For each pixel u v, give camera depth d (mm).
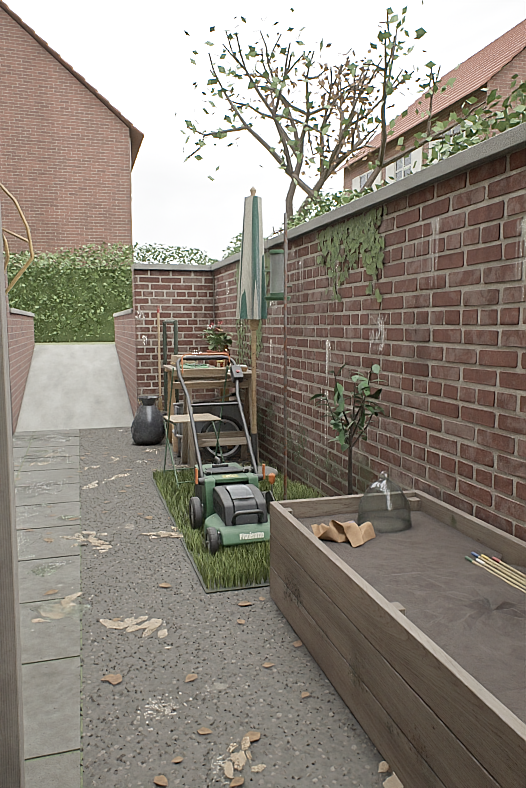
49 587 2773
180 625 2422
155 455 5548
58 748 1732
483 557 2179
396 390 3021
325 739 1762
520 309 2163
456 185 2494
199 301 6918
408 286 2874
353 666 1848
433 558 2175
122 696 1970
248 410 5191
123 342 8614
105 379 8718
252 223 4437
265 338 5095
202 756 1699
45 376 8701
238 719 1853
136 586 2783
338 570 1931
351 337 3488
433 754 1437
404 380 2935
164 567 2996
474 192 2386
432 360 2706
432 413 2720
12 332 6887
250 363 5551
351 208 3349
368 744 1743
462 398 2498
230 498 3264
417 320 2809
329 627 2020
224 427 5367
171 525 3618
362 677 1791
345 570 1891
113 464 5200
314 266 4005
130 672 2103
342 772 1639
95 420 7219
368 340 3294
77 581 2834
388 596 1853
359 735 1780
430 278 2694
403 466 2974
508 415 2237
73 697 1962
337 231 3609
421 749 1488
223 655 2204
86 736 1785
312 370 4101
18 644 1264
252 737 1763
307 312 4146
